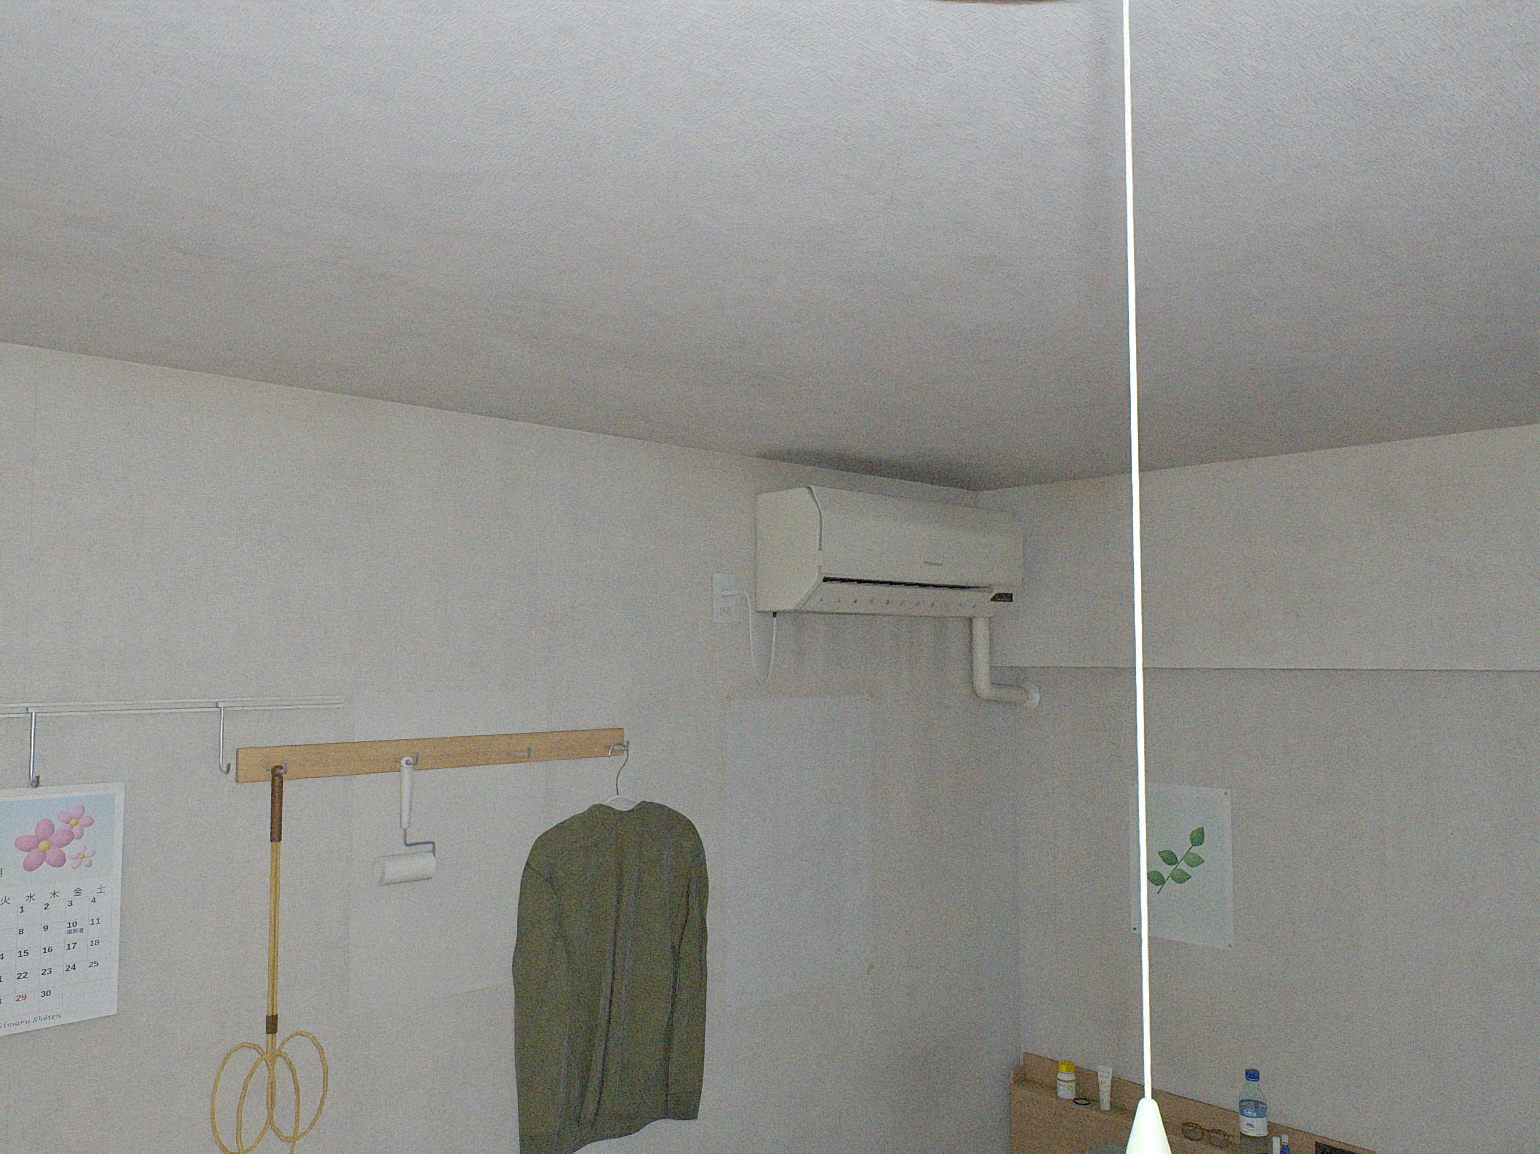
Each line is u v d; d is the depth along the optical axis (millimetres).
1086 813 3453
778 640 2967
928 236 1384
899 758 3262
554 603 2521
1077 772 3481
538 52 961
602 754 2569
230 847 2048
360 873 2204
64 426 1904
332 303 1648
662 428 2561
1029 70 991
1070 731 3504
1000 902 3546
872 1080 3128
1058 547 3352
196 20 912
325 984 2150
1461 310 1684
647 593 2692
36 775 1804
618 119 1081
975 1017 3438
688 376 2082
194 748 2015
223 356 1940
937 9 897
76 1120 1870
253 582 2095
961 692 3464
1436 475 2651
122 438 1961
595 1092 2426
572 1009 2452
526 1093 2342
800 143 1132
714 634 2824
